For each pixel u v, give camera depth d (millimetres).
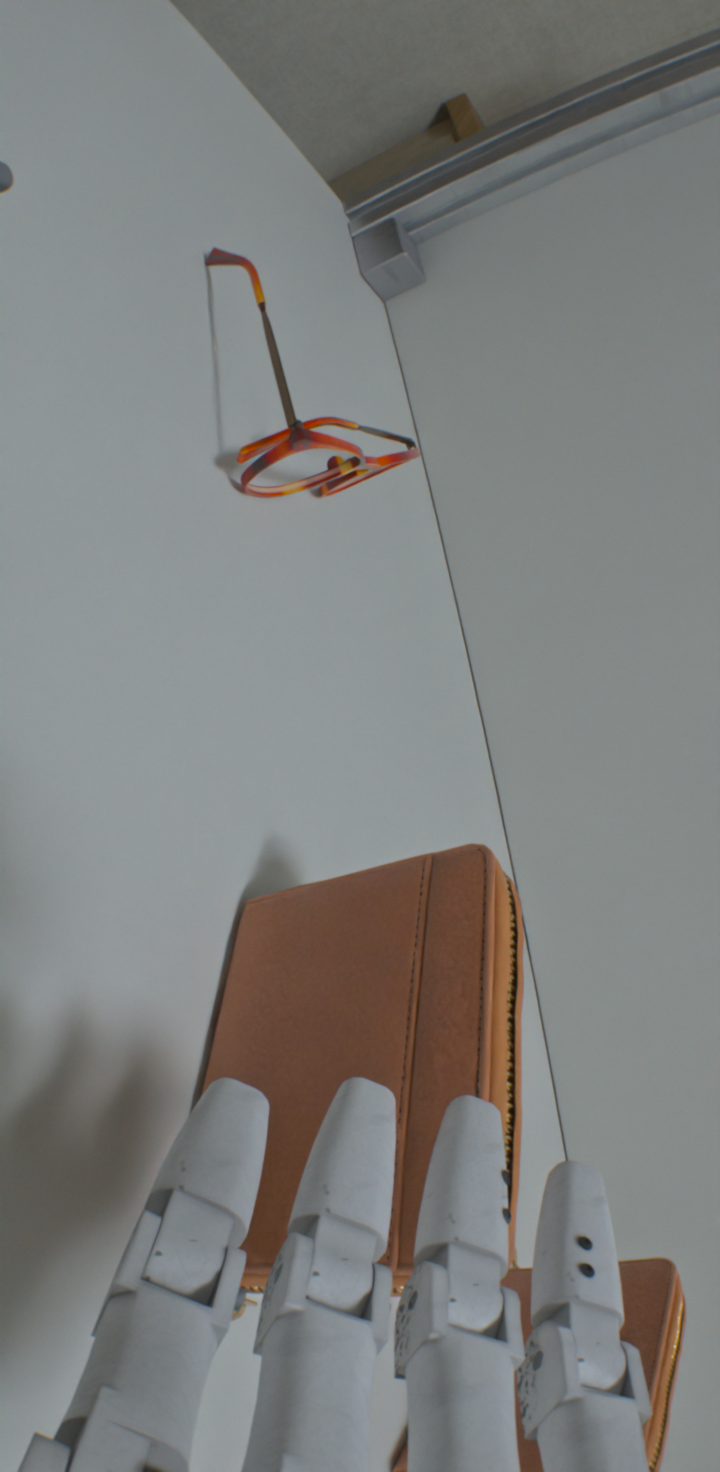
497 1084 187
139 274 308
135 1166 199
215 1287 97
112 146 313
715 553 471
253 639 315
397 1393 262
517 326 550
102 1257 181
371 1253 112
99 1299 176
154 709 255
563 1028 476
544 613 516
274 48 840
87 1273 175
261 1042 224
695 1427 401
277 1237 183
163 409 300
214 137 411
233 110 449
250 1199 111
